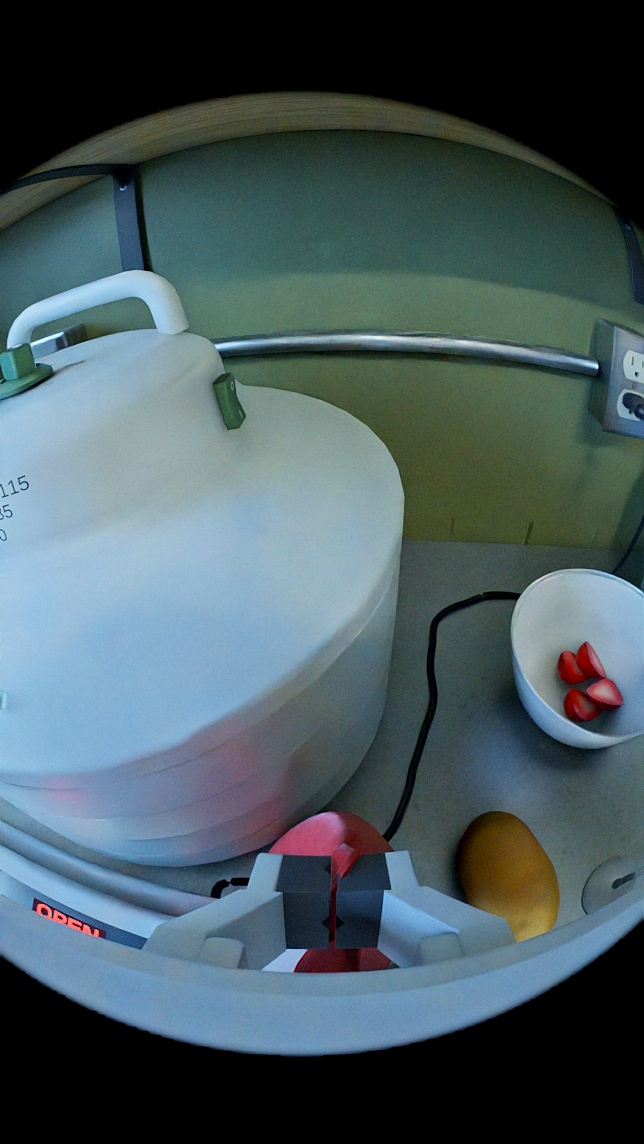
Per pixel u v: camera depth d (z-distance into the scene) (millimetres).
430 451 412
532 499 428
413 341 323
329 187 248
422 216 256
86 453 147
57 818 158
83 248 291
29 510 148
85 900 164
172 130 141
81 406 146
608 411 302
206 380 181
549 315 294
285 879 69
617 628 327
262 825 213
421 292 308
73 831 176
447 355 344
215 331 355
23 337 202
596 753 281
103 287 180
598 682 310
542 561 445
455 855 248
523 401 358
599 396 312
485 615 400
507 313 304
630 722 272
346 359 362
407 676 362
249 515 179
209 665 145
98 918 156
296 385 385
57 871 204
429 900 57
